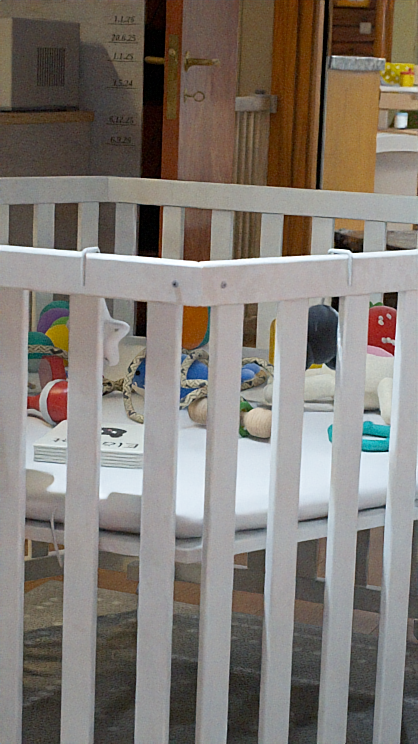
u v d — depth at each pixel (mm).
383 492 1720
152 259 1514
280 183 5332
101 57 4174
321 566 2983
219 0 4248
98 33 4167
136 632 2583
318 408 2016
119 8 4134
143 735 1592
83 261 1525
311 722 2256
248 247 5448
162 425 1533
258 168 5287
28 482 1643
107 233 4244
